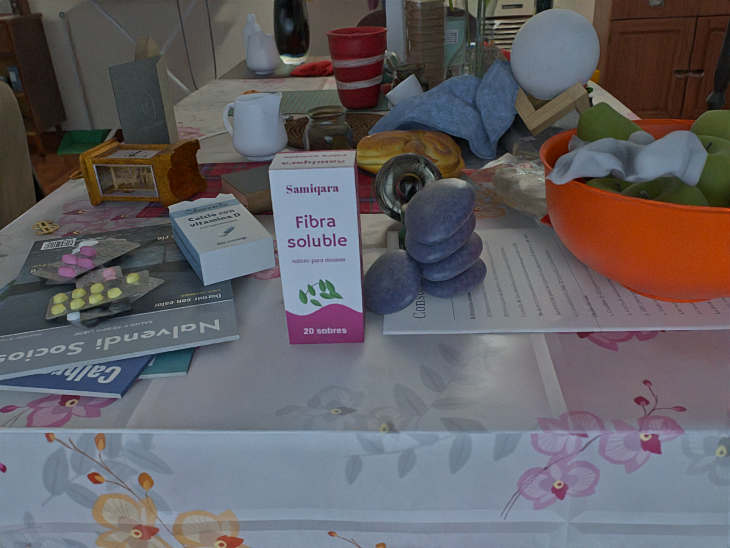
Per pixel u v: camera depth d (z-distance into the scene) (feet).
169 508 1.563
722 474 1.421
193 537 1.596
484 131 3.180
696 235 1.548
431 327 1.819
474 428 1.432
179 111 4.360
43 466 1.524
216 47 12.561
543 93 2.976
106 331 1.816
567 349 1.694
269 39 5.414
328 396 1.565
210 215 2.216
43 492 1.556
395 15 4.701
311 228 1.624
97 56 12.784
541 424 1.428
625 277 1.736
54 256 2.286
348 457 1.460
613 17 10.874
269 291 2.062
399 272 1.848
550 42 2.823
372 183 2.913
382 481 1.483
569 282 2.008
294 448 1.461
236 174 2.818
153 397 1.602
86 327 1.837
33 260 2.264
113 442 1.492
